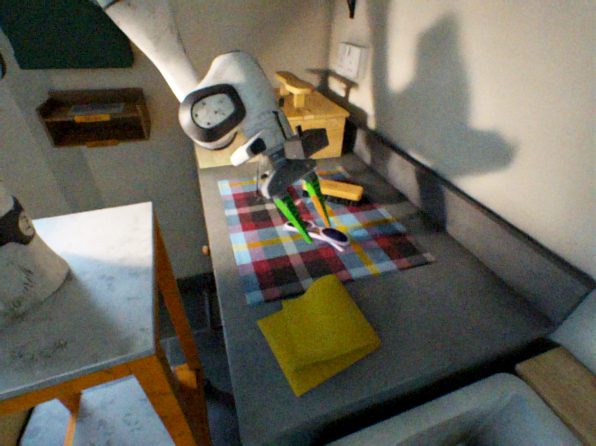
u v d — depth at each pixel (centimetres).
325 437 46.6
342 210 73.0
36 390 37.6
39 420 110.6
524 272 52.2
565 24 43.8
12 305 42.9
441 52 65.4
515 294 53.9
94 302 46.3
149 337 42.0
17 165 102.5
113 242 57.5
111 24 80.6
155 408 49.4
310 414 36.9
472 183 63.5
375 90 90.5
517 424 46.8
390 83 83.3
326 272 56.1
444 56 64.8
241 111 51.3
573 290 45.4
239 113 51.2
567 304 46.6
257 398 38.2
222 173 86.1
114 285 49.1
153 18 49.4
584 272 46.8
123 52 84.9
